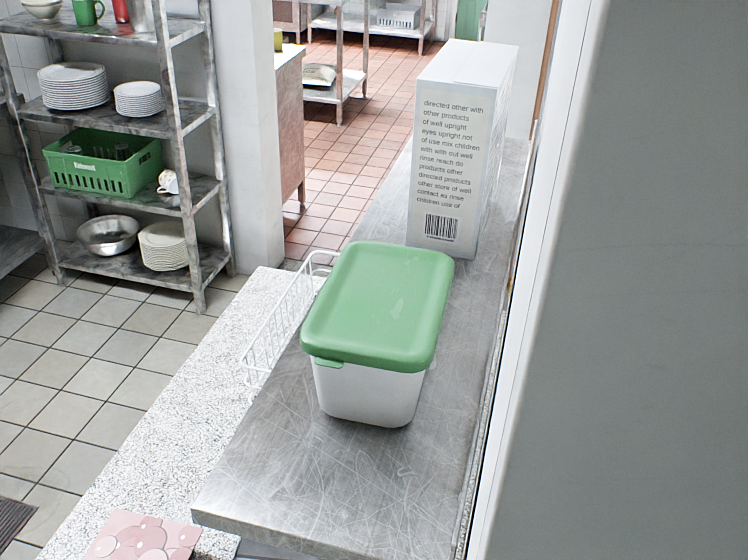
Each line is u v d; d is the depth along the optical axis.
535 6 2.273
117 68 2.835
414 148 0.817
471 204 0.834
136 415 2.484
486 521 0.170
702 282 0.102
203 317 2.986
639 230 0.100
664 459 0.123
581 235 0.103
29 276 3.201
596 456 0.127
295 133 3.521
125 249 3.089
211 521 0.550
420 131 0.802
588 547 0.142
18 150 2.840
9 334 2.841
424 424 0.635
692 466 0.122
